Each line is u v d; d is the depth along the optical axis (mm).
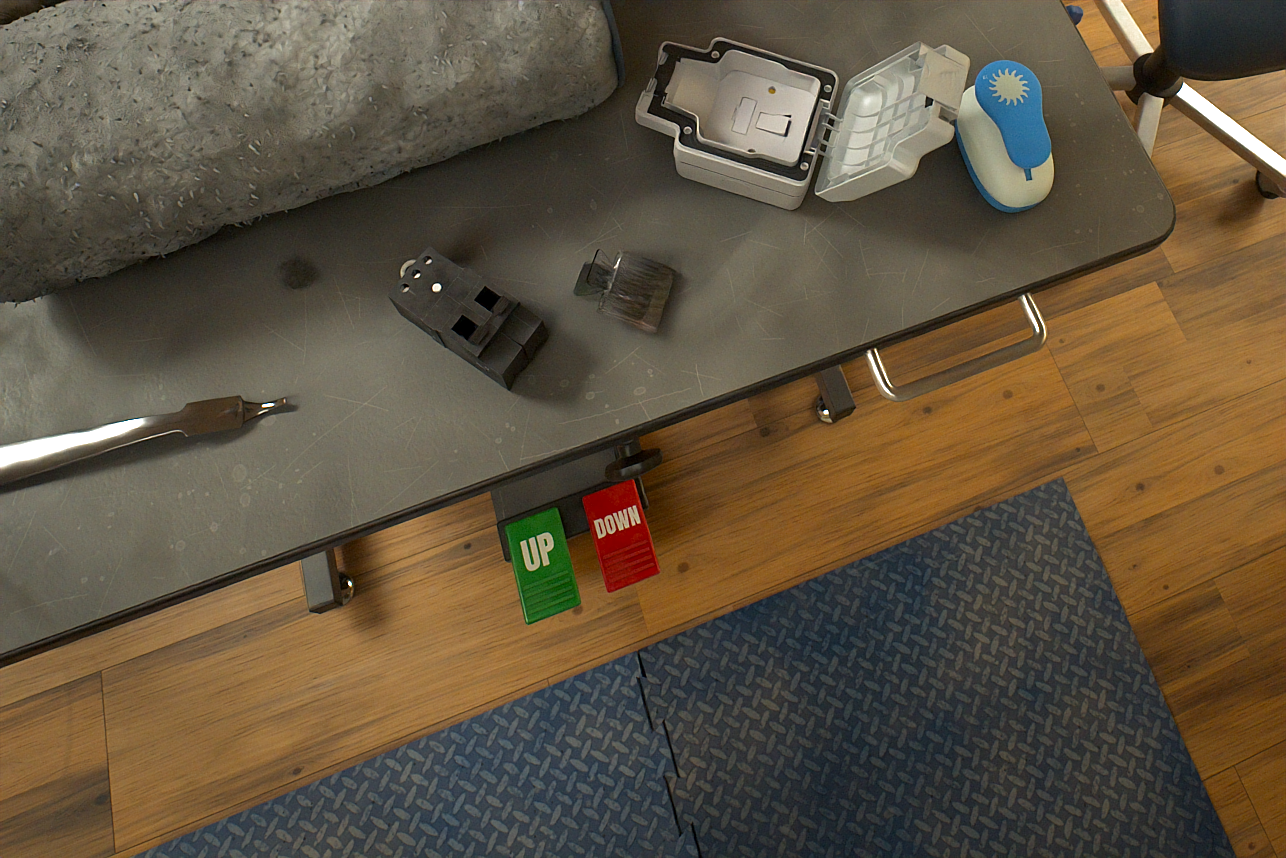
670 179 979
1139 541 1576
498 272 927
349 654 1435
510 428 868
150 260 910
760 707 1433
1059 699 1464
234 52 800
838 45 1059
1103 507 1595
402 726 1401
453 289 865
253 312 896
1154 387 1684
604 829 1358
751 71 986
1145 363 1701
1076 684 1474
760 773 1399
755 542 1537
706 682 1442
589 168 978
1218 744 1462
